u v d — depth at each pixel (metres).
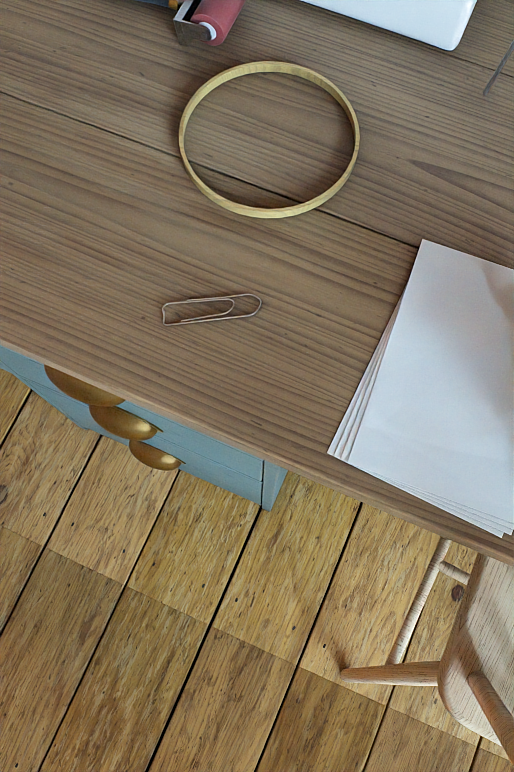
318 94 0.543
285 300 0.489
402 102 0.541
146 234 0.505
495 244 0.503
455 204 0.513
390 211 0.511
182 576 1.140
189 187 0.517
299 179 0.519
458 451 0.453
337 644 1.107
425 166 0.523
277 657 1.102
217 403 0.466
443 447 0.454
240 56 0.555
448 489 0.445
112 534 1.160
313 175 0.520
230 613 1.122
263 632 1.113
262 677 1.092
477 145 0.529
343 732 1.067
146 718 1.073
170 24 0.565
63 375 0.580
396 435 0.456
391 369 0.470
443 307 0.484
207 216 0.510
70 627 1.114
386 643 1.107
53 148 0.528
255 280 0.494
